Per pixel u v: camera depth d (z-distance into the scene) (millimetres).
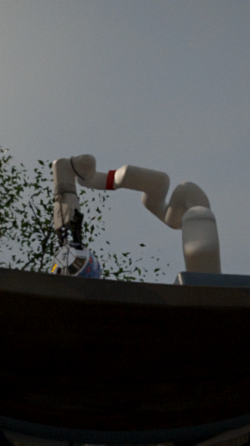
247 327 464
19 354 478
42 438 858
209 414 799
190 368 538
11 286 386
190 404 691
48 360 491
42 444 1070
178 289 438
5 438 627
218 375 578
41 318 413
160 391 603
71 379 542
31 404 656
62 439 865
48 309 401
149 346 471
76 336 443
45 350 468
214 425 994
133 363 506
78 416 714
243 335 479
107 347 466
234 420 1011
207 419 848
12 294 381
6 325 424
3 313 405
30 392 595
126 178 1085
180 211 1054
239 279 543
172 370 536
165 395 623
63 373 524
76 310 404
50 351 471
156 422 791
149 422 784
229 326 455
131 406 661
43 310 402
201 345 484
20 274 405
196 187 1034
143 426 817
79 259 940
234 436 1328
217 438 1159
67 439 871
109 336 446
